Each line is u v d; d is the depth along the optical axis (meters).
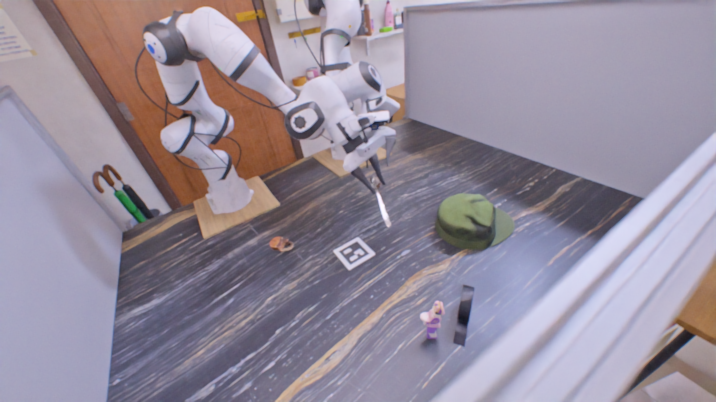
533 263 0.780
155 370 0.674
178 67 0.809
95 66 1.422
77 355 0.616
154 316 0.799
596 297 0.093
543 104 1.066
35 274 0.611
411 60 1.532
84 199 0.977
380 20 2.137
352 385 0.595
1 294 0.513
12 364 0.472
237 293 0.827
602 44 0.856
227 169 1.070
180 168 1.848
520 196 1.013
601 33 0.848
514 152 1.248
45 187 0.795
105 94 1.481
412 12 1.395
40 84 1.347
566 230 0.859
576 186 1.018
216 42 0.672
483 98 1.266
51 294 0.627
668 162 0.843
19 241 0.612
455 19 1.221
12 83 1.299
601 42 0.856
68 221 0.823
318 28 1.916
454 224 0.834
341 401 0.574
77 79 1.406
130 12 1.403
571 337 0.084
